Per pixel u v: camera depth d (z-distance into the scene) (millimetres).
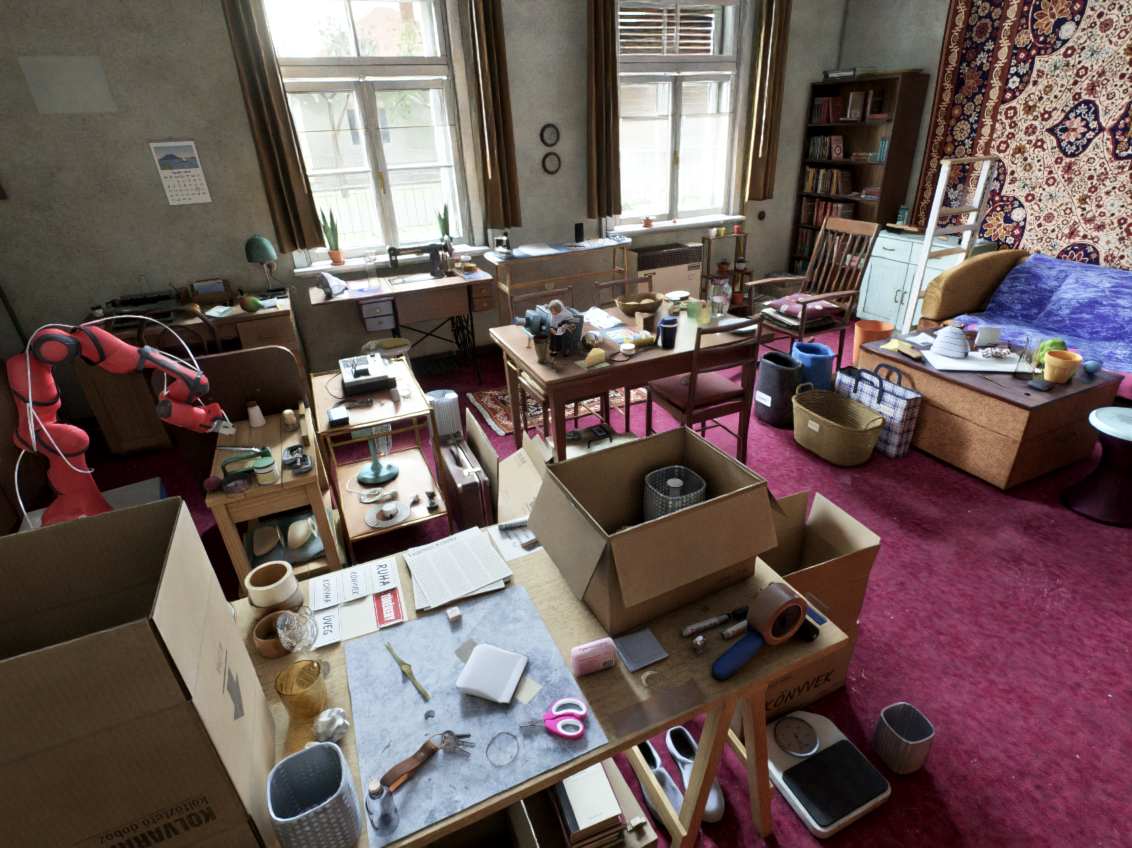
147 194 3592
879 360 3365
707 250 5423
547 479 1334
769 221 5581
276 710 1100
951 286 3867
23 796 655
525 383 3242
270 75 3417
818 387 3558
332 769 923
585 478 1412
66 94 3273
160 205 3639
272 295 3847
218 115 3582
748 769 1448
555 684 1124
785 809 1629
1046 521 2693
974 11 4134
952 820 1587
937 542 2594
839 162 5073
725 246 5487
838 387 3458
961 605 2264
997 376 2975
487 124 4017
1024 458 2832
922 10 4464
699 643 1161
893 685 1964
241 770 811
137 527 843
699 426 3649
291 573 1303
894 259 4677
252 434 2583
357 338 4443
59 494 2093
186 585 773
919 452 3271
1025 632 2137
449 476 2676
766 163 5026
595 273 4671
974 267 3886
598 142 4415
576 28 4217
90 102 3326
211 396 2596
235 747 809
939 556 2514
